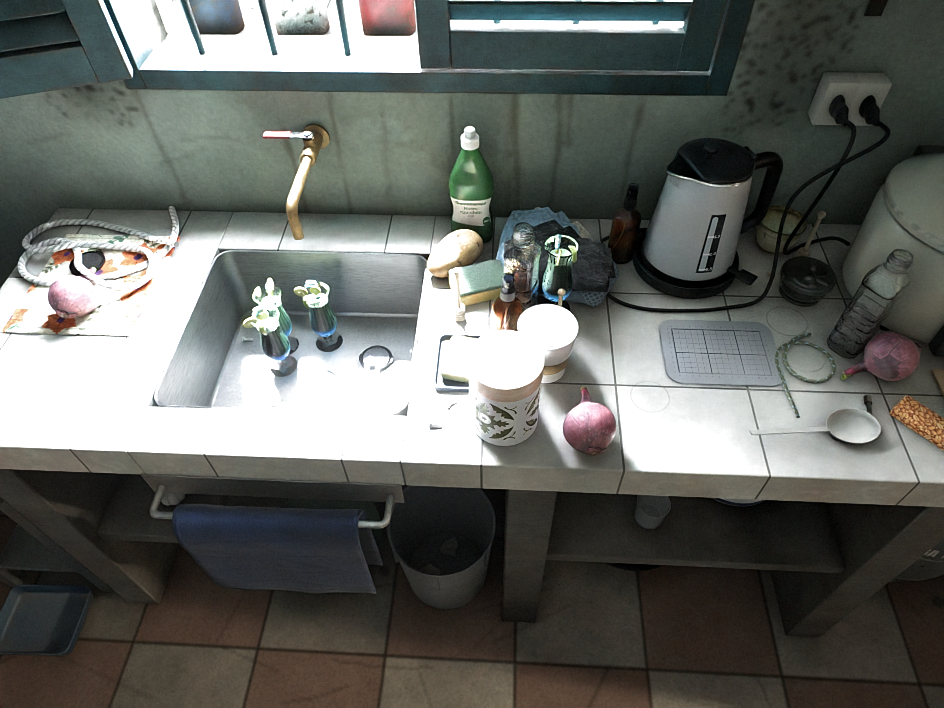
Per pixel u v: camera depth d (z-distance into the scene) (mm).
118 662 1536
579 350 1066
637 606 1595
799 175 1179
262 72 1082
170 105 1140
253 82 1097
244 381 1247
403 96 1103
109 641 1566
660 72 1053
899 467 921
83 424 992
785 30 988
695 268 1096
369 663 1524
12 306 1152
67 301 1074
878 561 1203
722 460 933
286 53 1115
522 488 981
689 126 1117
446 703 1469
